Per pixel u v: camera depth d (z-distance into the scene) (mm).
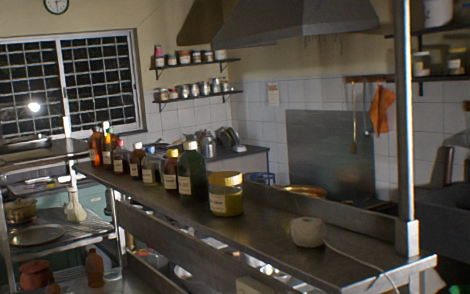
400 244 783
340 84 3783
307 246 853
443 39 2987
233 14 4002
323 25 3182
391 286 763
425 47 3102
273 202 1120
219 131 5189
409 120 746
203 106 5079
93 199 4047
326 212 968
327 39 3834
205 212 1138
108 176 1692
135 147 1571
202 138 4932
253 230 979
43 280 2510
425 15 2879
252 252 885
